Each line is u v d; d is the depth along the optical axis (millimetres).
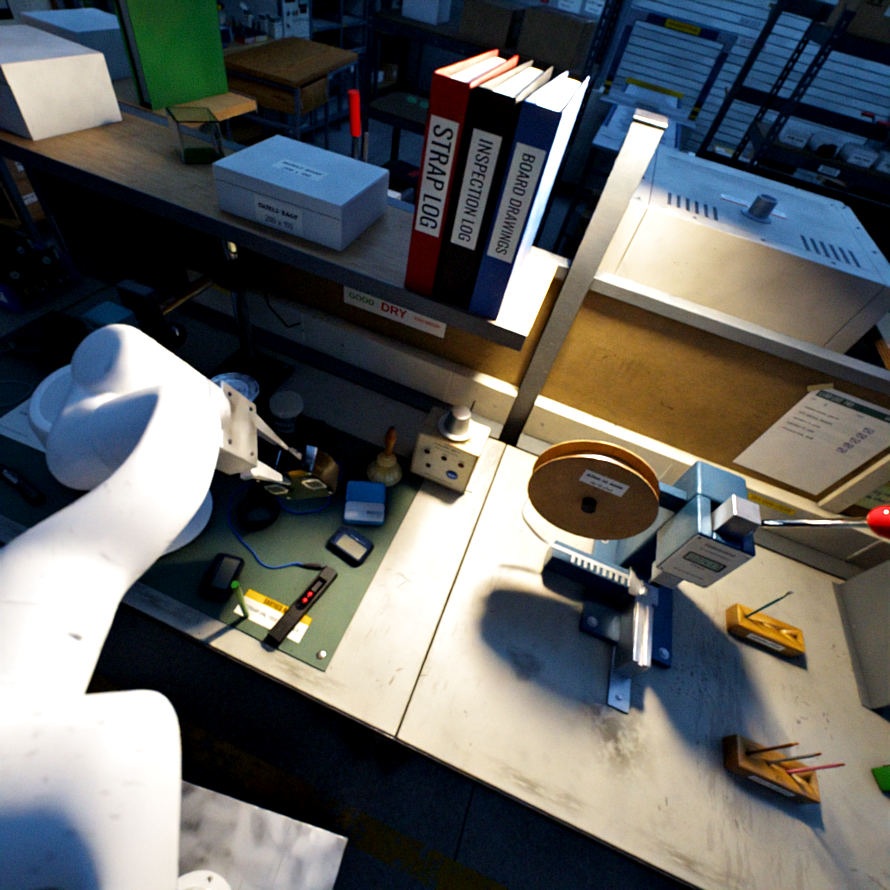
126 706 255
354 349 1253
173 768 269
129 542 329
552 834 1410
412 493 1053
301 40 3327
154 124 1028
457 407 970
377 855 1311
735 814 757
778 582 1072
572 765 762
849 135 5164
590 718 813
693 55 5174
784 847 739
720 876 701
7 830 211
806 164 2237
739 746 787
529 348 1098
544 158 575
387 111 2745
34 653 266
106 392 416
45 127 889
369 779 1420
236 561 869
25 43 880
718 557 728
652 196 991
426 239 702
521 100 574
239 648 790
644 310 941
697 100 4293
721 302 1018
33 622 273
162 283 1099
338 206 755
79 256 1141
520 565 985
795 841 747
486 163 602
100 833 221
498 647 866
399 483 1065
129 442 382
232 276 959
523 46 2386
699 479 784
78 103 922
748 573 1074
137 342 426
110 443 383
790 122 5257
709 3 4871
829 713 893
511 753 758
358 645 826
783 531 1146
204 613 816
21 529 855
